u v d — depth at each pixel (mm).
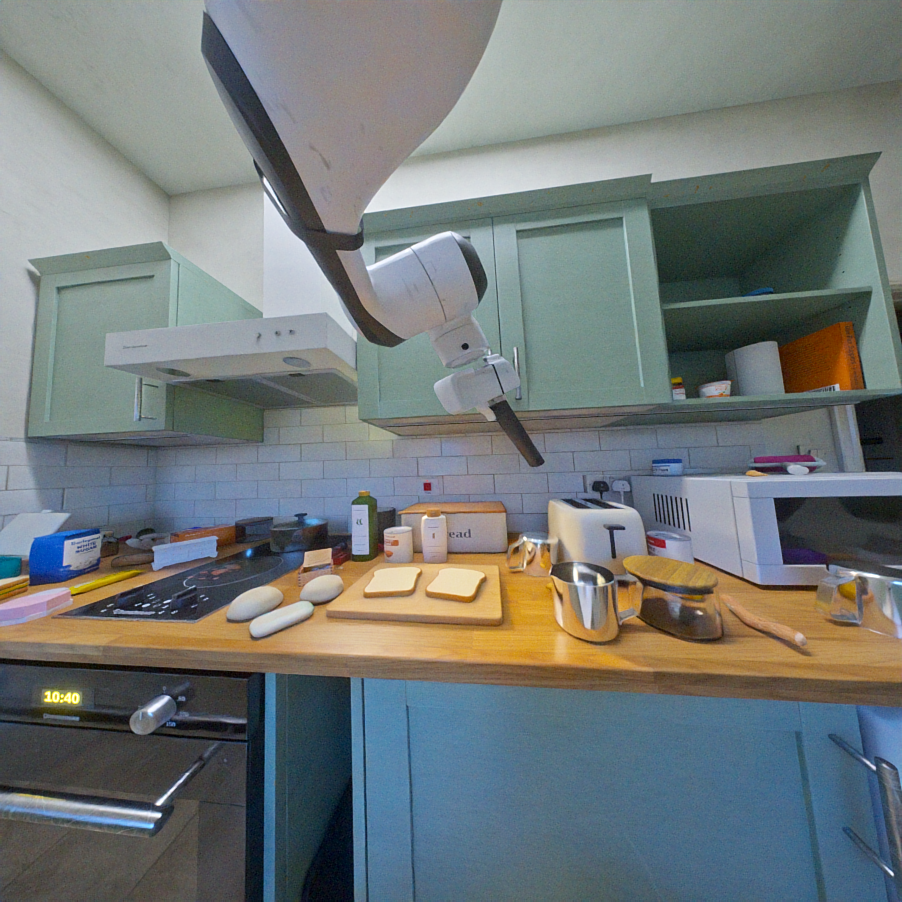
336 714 462
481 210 639
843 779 268
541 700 303
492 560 617
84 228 894
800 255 692
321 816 408
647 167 938
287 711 355
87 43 749
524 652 307
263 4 79
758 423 829
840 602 352
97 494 882
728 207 626
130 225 1016
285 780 345
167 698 325
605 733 301
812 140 885
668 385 570
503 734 312
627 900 286
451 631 351
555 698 302
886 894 257
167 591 493
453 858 308
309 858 378
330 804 431
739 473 701
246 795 310
